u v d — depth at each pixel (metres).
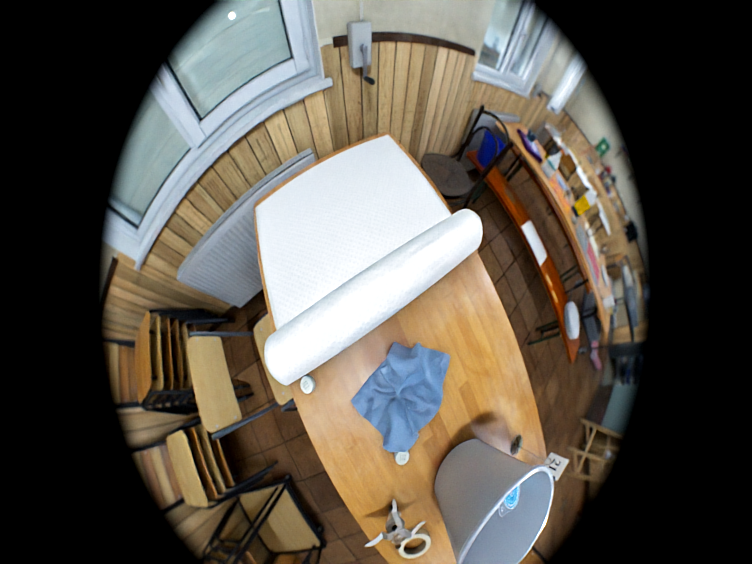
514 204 0.938
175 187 0.328
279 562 0.457
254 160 0.523
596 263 0.527
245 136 0.421
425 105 0.741
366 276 0.383
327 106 0.539
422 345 0.431
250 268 0.870
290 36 0.261
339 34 0.306
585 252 0.546
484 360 0.416
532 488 0.157
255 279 0.970
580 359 1.018
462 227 0.407
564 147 0.467
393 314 0.419
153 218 0.293
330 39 0.310
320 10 0.208
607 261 1.179
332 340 0.352
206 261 0.579
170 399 0.421
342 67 0.423
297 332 0.340
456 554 0.120
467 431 0.366
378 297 0.363
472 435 0.361
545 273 0.800
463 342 0.431
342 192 0.553
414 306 0.457
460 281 0.476
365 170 0.583
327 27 0.268
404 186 0.563
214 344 0.458
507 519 0.166
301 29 0.258
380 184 0.563
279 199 0.554
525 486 0.178
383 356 0.424
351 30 0.289
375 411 0.386
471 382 0.402
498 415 0.370
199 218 0.479
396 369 0.366
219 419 0.338
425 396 0.365
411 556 0.232
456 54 0.474
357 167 0.587
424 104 0.733
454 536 0.150
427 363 0.417
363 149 0.618
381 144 0.629
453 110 0.831
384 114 0.706
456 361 0.419
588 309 0.843
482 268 0.489
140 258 0.254
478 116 0.690
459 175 0.962
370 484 0.332
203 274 0.610
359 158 0.602
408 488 0.327
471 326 0.442
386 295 0.367
